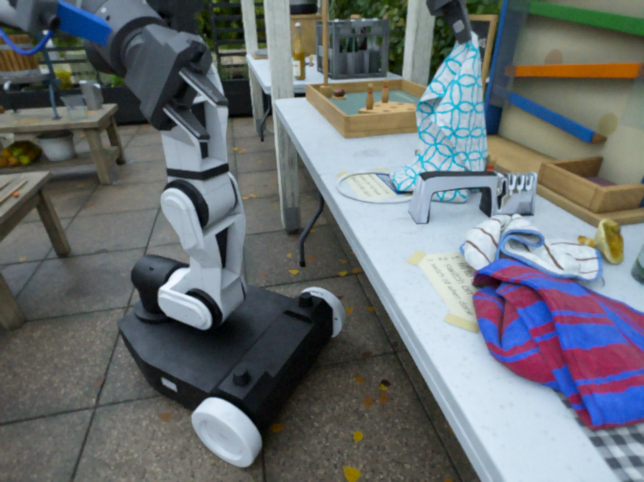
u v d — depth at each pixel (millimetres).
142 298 1300
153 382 1205
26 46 2555
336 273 1825
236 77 4754
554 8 770
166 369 1133
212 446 1061
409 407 1201
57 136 2950
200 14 12679
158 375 1161
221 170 992
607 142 740
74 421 1185
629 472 300
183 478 1032
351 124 1096
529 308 395
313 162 941
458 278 522
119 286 1775
